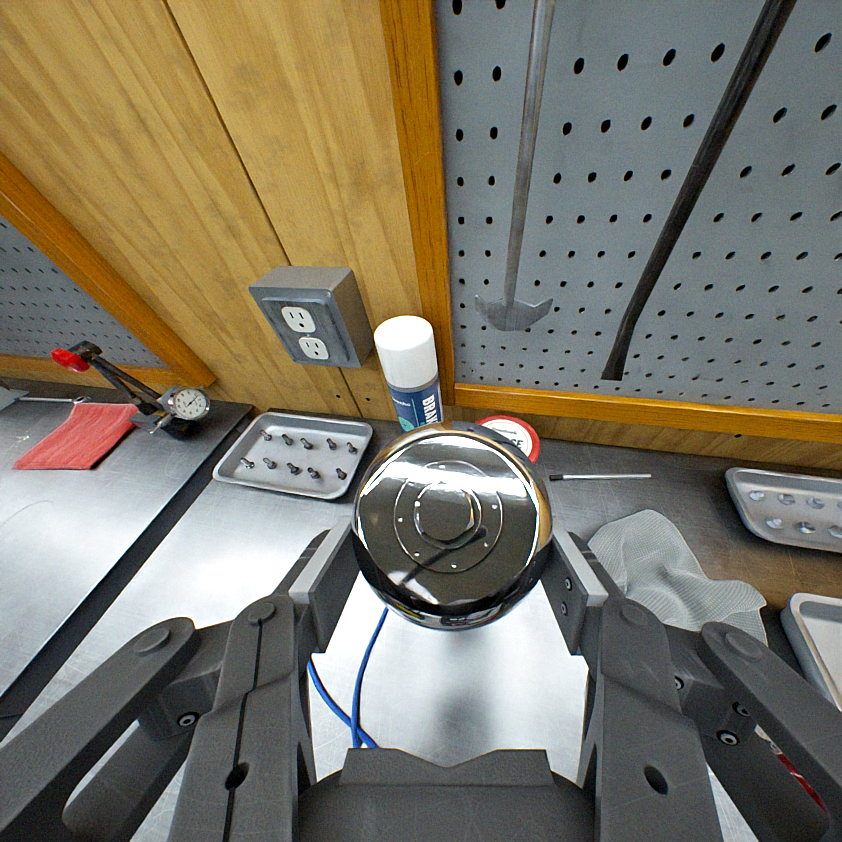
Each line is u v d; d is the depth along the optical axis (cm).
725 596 29.4
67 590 36.9
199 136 24.3
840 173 18.0
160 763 5.2
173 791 25.5
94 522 42.9
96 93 23.3
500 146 19.8
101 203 30.6
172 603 35.2
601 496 40.9
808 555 34.5
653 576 33.6
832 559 34.1
